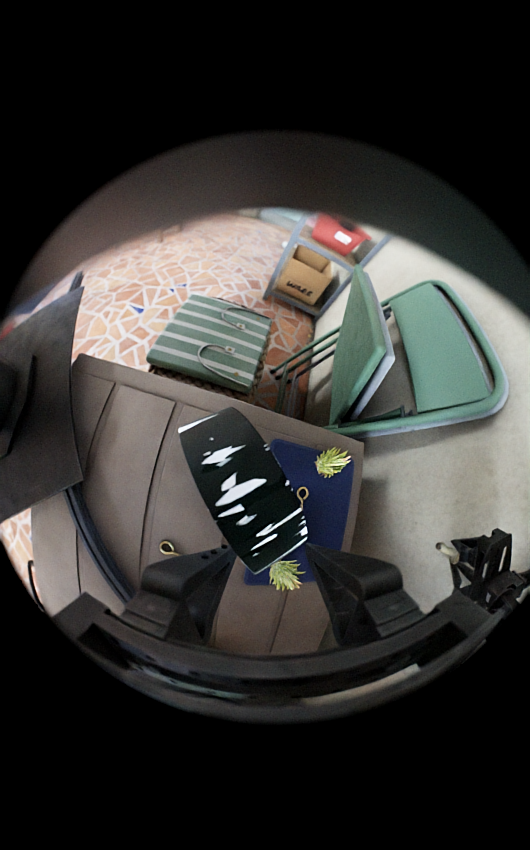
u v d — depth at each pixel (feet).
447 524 0.655
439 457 0.862
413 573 0.695
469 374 0.626
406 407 1.228
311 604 0.666
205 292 2.947
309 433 0.907
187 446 0.305
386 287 1.649
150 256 2.584
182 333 1.278
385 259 1.673
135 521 0.502
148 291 2.440
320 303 3.735
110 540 0.428
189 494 0.621
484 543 0.273
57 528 0.305
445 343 0.778
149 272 2.512
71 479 0.360
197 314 1.371
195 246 3.186
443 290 0.868
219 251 3.442
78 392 0.485
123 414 0.575
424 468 0.949
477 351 0.652
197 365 1.278
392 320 1.521
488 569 0.213
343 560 0.226
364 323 0.821
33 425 0.290
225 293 3.123
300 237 1.972
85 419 0.489
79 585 0.263
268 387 2.971
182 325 1.291
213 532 0.617
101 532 0.419
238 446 0.314
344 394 1.245
